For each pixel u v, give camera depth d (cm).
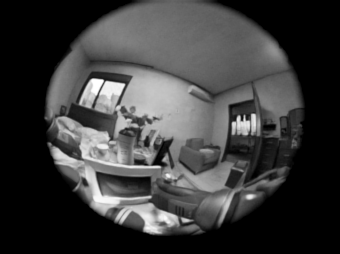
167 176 17.7
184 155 156.6
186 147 165.7
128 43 75.7
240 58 74.9
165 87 191.6
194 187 17.6
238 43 42.5
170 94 195.3
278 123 43.2
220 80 183.3
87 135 49.6
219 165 146.7
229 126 189.6
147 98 168.5
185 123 203.7
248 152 194.7
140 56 128.7
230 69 123.4
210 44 75.6
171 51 116.1
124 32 40.6
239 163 66.8
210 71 160.1
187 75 202.7
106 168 7.3
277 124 45.6
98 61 94.5
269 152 38.7
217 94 263.3
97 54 65.5
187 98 217.2
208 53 101.9
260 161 48.5
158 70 188.5
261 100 94.5
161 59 145.2
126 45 80.0
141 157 35.2
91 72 88.1
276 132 44.8
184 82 221.6
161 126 175.4
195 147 170.6
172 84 202.0
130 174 10.0
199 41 75.9
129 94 150.0
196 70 171.7
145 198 7.8
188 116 210.6
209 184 70.8
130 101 150.2
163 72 194.7
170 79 201.4
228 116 202.0
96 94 107.8
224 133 201.0
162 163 40.6
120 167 9.5
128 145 27.6
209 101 260.9
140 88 162.9
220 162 167.4
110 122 111.9
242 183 42.7
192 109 219.7
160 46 100.7
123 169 9.7
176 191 5.3
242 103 159.8
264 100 85.2
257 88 103.1
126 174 9.5
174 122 190.5
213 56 105.8
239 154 212.8
